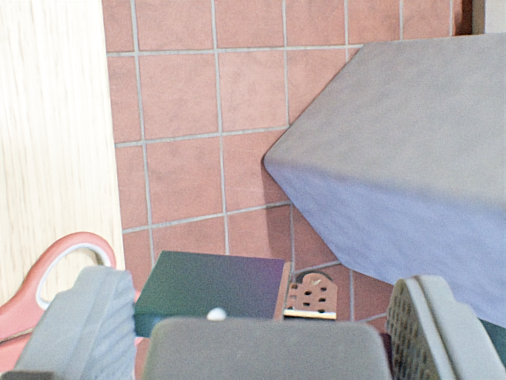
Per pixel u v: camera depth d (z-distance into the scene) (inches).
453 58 44.13
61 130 13.22
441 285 6.01
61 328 5.22
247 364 3.20
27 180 13.01
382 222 42.93
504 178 32.89
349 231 48.67
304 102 52.57
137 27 44.52
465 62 42.87
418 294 5.88
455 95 40.81
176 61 46.32
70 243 13.21
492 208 32.41
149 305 6.64
